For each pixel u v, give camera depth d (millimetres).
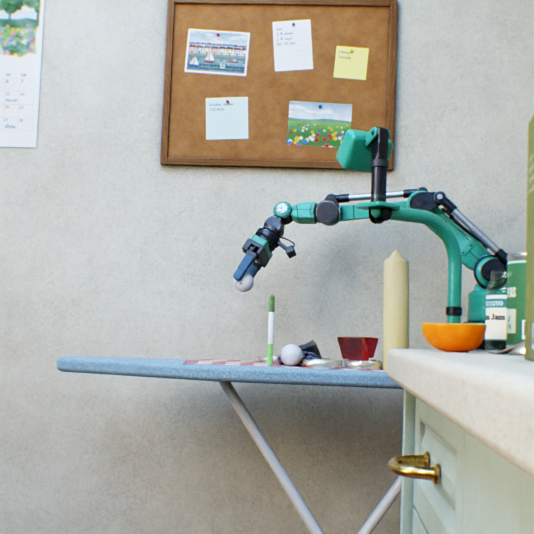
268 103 2135
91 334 2129
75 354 2128
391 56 2120
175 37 2160
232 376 1675
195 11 2162
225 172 2139
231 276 2120
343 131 2118
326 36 2139
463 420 495
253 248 1907
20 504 2110
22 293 2146
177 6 2166
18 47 2189
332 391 2087
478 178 2103
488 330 1071
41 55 2186
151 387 2112
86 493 2103
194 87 2149
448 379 562
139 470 2099
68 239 2149
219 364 1708
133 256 2137
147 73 2168
